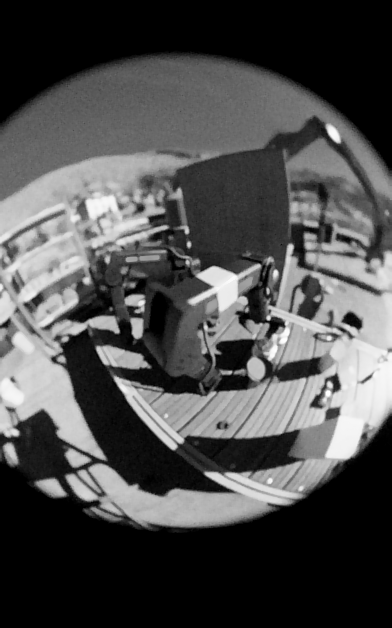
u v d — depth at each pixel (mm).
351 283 1290
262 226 648
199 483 267
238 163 511
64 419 641
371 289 918
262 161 421
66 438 482
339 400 169
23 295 1007
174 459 453
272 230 617
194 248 1118
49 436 431
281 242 613
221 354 530
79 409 763
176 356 157
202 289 179
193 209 912
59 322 1712
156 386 456
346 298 1117
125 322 584
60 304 1390
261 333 564
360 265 1412
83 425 636
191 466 199
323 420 156
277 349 451
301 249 2542
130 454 480
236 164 523
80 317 1682
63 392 888
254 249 761
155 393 432
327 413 165
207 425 304
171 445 258
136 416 755
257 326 603
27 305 1251
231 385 409
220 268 232
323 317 1074
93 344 727
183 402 390
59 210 1049
